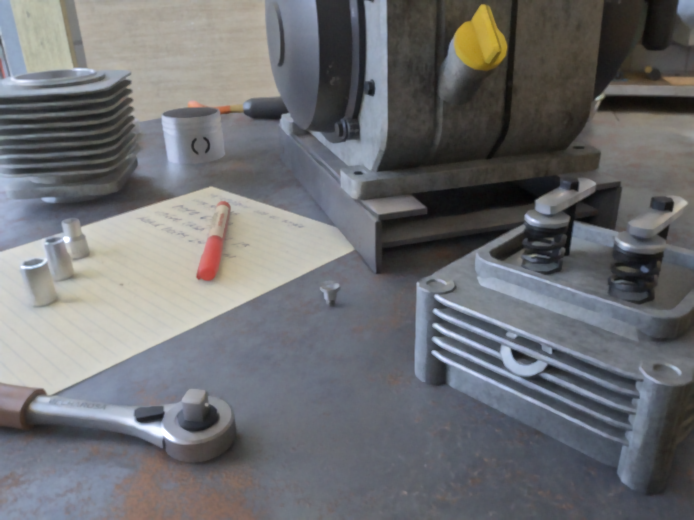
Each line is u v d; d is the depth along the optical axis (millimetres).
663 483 246
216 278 434
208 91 1931
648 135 756
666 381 226
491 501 246
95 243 498
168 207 571
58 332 374
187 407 271
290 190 606
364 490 253
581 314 269
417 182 446
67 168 568
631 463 246
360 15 416
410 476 260
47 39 1850
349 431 286
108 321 384
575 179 303
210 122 695
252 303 400
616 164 652
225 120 907
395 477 259
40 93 522
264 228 517
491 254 313
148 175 666
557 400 261
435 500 248
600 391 249
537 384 267
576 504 243
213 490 256
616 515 238
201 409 271
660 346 249
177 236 506
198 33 1855
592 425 254
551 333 260
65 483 262
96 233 518
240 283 426
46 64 1887
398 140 425
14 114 531
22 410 286
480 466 264
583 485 252
